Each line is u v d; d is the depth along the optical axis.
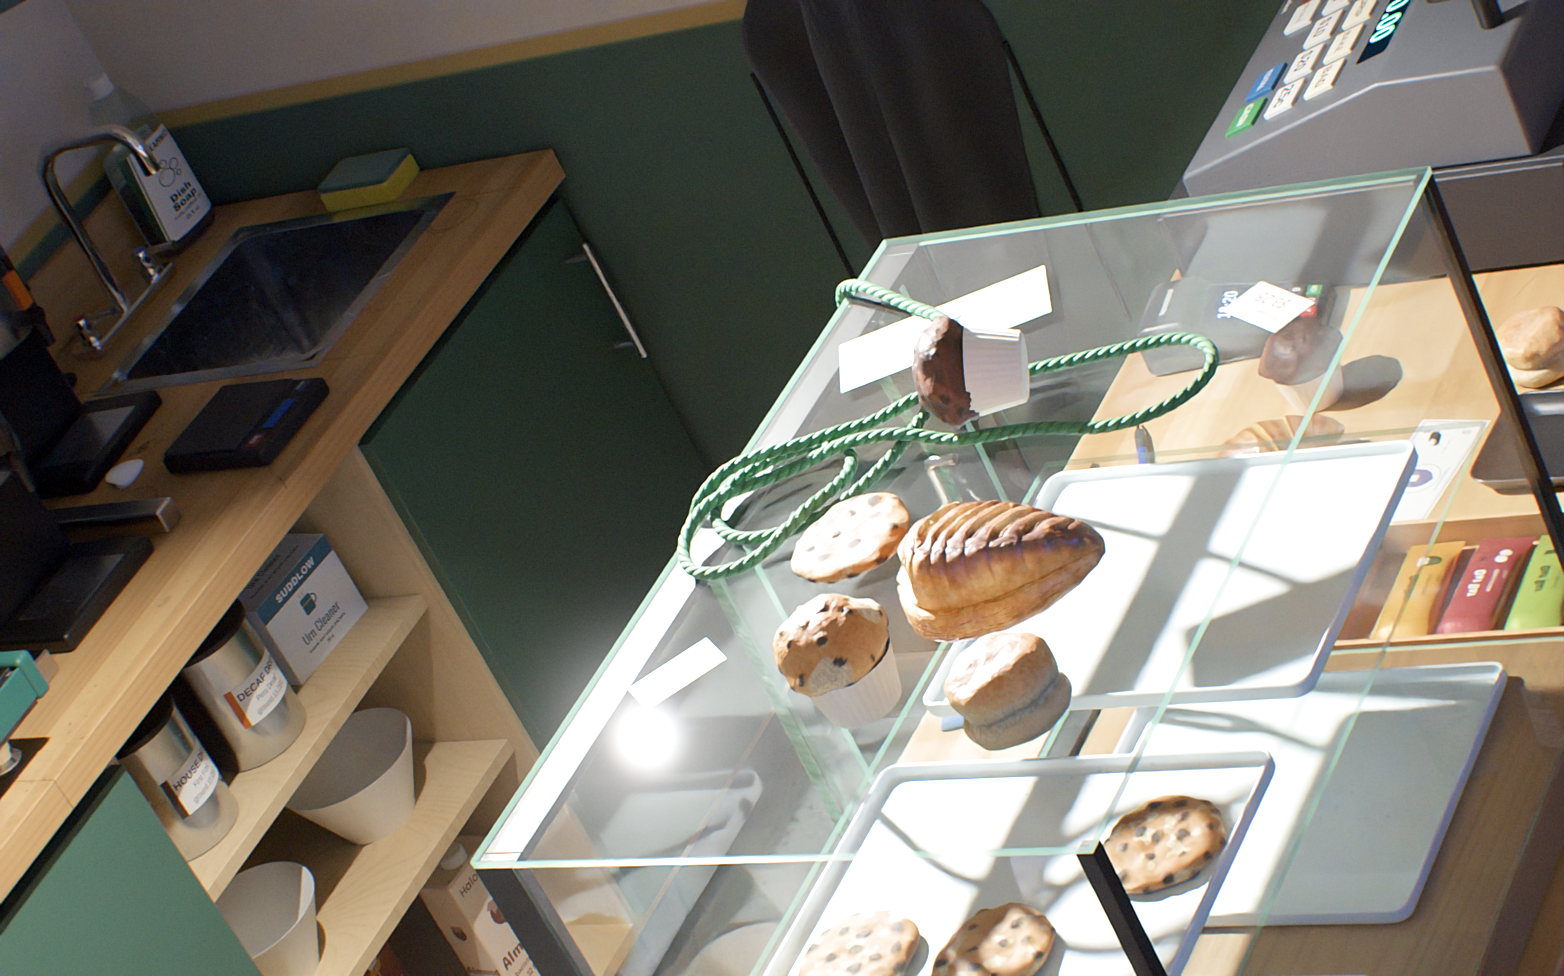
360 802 4.084
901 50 3.882
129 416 4.104
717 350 4.399
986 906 2.316
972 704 2.059
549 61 4.204
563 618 4.253
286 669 4.046
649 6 4.085
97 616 3.766
